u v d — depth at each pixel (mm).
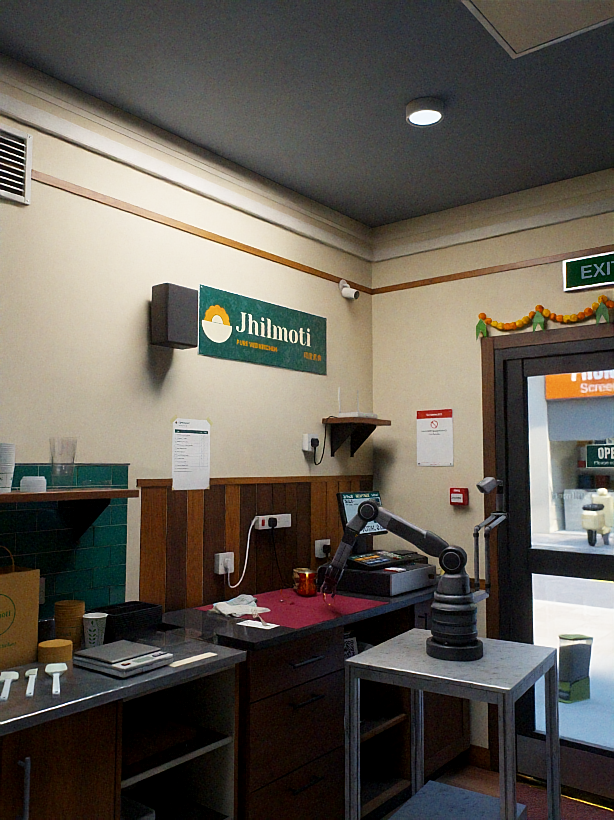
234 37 2294
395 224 4033
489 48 2351
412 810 2551
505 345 3565
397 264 4015
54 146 2530
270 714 2392
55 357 2491
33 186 2458
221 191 3139
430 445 3799
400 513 3895
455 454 3708
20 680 1973
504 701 2177
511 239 3589
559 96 2656
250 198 3331
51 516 2446
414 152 3135
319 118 2829
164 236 2908
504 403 3558
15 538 2342
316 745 2574
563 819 2982
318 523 3605
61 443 2492
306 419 3576
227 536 3099
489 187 3528
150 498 2781
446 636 2504
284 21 2210
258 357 3312
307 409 3587
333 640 2684
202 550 2980
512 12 2162
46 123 2476
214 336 3095
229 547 3105
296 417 3515
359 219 3992
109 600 2612
